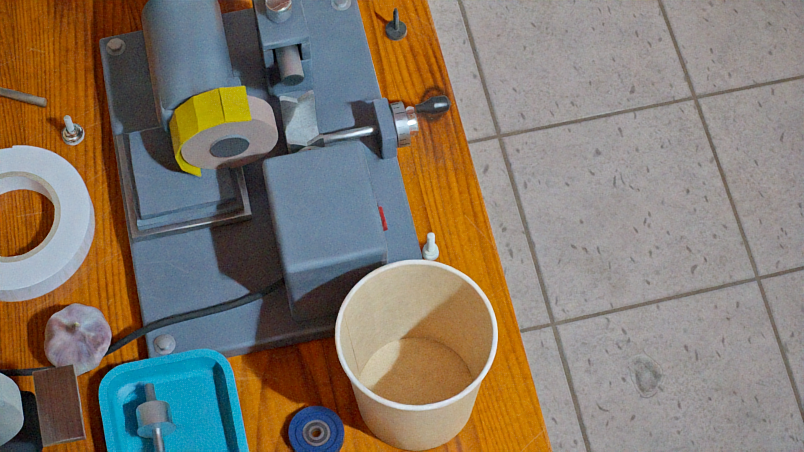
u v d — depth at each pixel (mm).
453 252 1332
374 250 1199
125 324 1304
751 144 2289
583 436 2092
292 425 1253
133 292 1318
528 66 2352
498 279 1320
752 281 2191
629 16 2392
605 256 2210
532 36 2376
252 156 1312
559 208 2244
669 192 2254
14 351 1294
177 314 1287
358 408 1270
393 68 1414
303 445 1247
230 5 1448
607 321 2165
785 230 2225
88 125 1392
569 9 2398
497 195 2255
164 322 1274
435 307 1236
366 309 1210
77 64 1421
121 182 1343
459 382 1268
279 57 1318
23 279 1297
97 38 1433
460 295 1199
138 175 1316
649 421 2098
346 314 1174
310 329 1280
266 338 1277
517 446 1253
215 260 1308
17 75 1416
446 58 2360
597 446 2083
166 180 1313
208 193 1308
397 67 1415
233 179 1322
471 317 1209
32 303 1314
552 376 2129
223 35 1323
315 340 1297
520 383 1278
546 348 2148
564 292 2185
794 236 2220
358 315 1204
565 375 2132
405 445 1239
